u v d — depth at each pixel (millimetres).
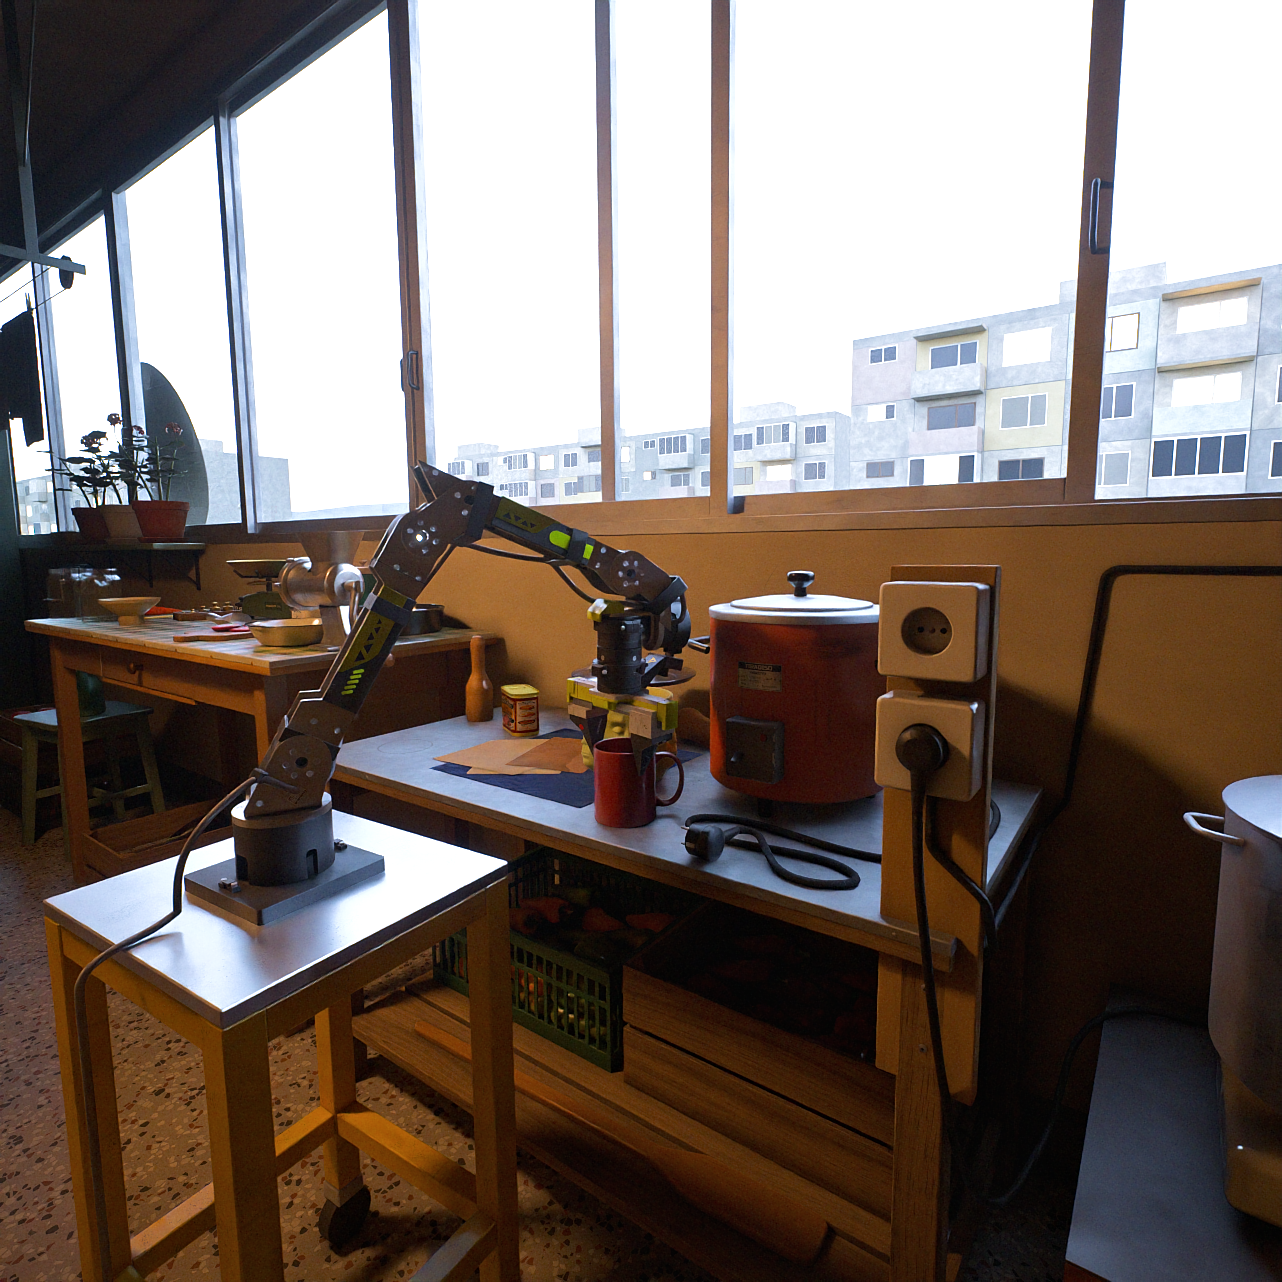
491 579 1761
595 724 970
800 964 1367
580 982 1231
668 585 910
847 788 926
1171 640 987
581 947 1331
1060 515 1066
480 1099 834
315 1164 1167
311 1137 974
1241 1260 629
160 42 2364
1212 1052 887
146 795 2854
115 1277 778
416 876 784
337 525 2228
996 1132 1084
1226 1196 656
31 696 3896
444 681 1741
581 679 992
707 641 1118
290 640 1471
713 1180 964
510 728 1397
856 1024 1092
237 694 1484
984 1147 1057
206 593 2653
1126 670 1020
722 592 1389
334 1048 994
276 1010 597
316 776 750
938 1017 652
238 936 664
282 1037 1474
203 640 1595
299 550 2255
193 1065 1395
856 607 940
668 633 926
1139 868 1034
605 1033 1235
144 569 2956
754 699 934
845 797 926
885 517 1215
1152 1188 700
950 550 1141
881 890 702
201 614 2091
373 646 762
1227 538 942
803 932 1297
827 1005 1160
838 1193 953
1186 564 969
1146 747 1015
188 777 2899
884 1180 913
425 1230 1052
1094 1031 1087
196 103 2401
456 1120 1256
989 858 829
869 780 941
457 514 787
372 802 2152
